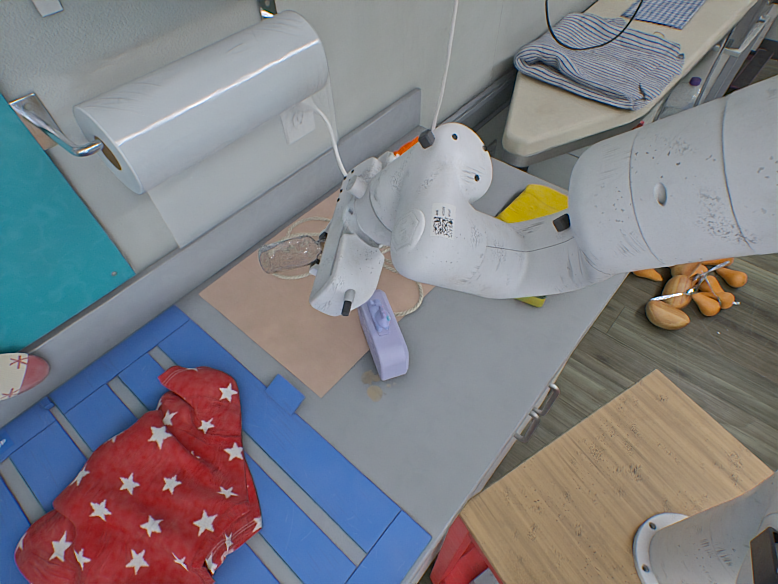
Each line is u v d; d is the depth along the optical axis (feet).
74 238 2.036
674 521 2.015
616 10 4.766
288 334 2.511
